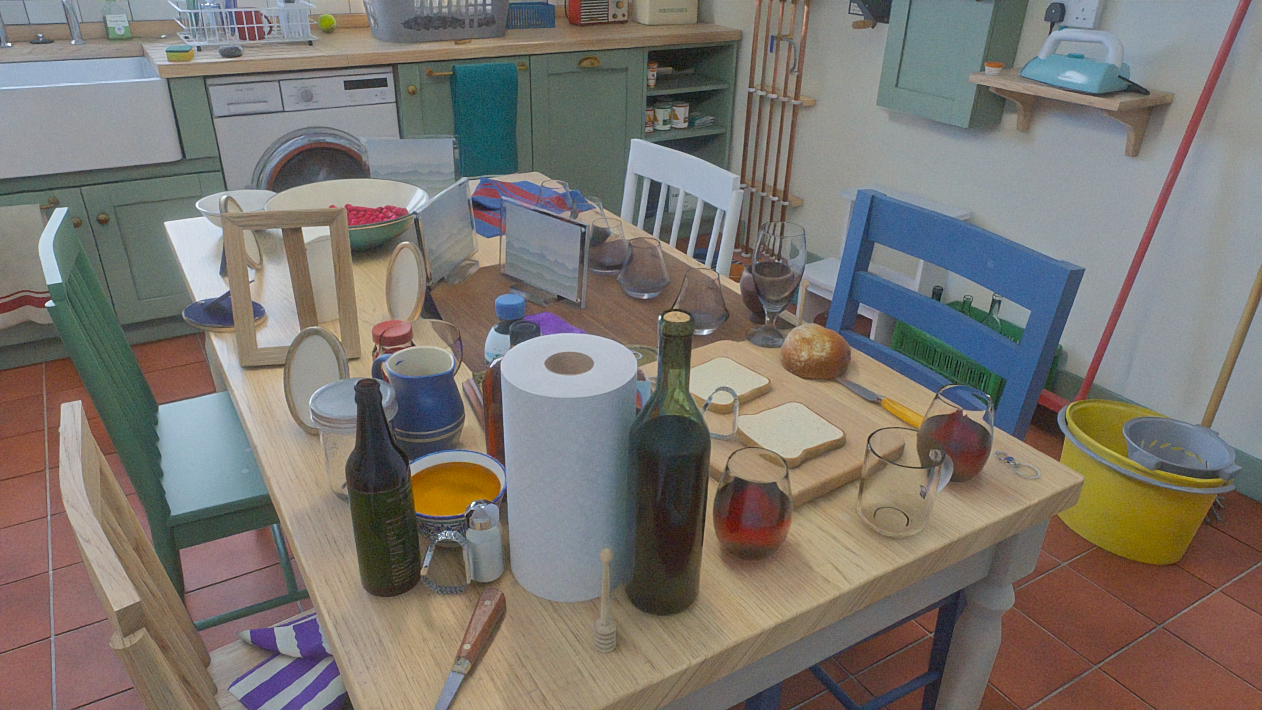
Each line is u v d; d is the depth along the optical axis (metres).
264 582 1.950
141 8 3.018
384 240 1.610
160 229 2.800
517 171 3.253
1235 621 1.909
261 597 1.909
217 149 2.781
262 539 2.080
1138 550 2.059
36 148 2.517
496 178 2.107
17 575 1.959
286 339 1.322
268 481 1.012
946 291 3.027
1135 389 2.525
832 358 1.227
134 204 2.732
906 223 1.398
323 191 1.753
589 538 0.806
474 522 0.822
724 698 0.902
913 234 1.392
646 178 2.041
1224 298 2.267
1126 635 1.863
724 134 3.825
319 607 0.832
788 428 1.060
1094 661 1.797
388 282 1.373
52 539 2.068
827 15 3.211
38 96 2.468
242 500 1.481
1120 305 2.353
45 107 2.487
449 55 3.018
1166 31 2.243
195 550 2.041
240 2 3.162
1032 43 2.556
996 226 2.797
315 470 1.023
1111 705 1.699
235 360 1.259
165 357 2.880
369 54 2.880
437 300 1.458
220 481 1.524
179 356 2.889
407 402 1.001
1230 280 2.245
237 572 1.978
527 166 3.371
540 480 0.776
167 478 1.529
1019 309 2.793
